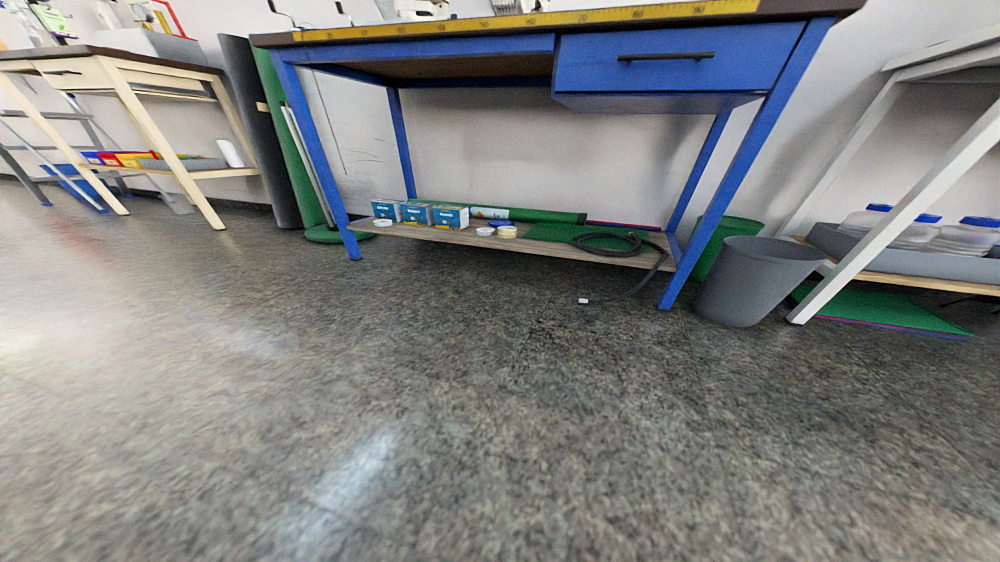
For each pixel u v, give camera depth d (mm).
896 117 878
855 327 912
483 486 459
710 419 586
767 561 386
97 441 504
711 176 1111
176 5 1292
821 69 861
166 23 1250
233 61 1233
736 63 559
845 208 1053
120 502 423
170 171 1433
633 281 1168
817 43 513
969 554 400
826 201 1056
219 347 733
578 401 616
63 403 571
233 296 961
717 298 871
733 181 678
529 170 1297
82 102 1847
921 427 585
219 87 1421
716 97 622
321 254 1323
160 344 736
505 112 1179
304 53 778
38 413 549
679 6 519
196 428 532
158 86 1274
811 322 931
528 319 894
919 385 691
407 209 1157
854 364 752
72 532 390
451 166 1393
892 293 1144
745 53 547
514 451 512
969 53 618
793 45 524
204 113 1622
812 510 443
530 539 399
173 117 1706
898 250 743
